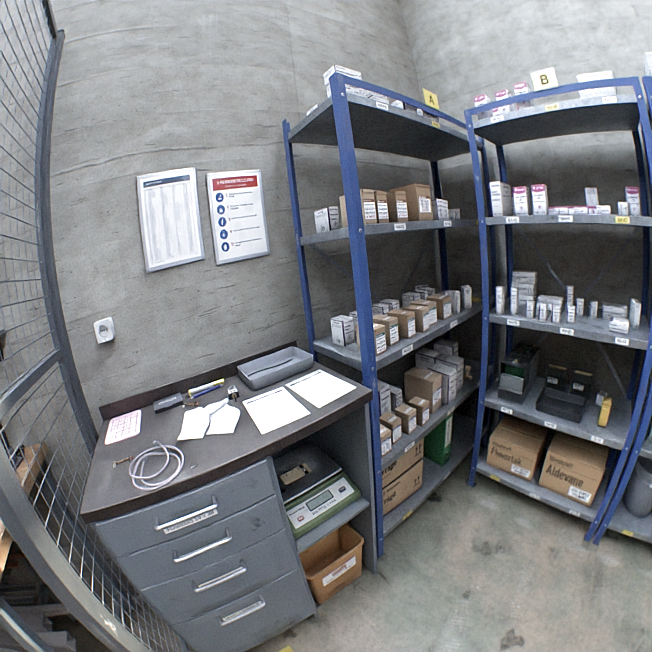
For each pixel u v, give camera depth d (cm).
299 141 109.4
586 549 70.4
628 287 83.6
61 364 64.6
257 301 116.4
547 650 41.0
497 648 53.6
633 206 61.8
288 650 72.7
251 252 111.4
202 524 56.5
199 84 89.4
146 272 89.8
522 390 112.7
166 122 85.3
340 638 77.0
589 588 52.6
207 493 57.0
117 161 77.3
